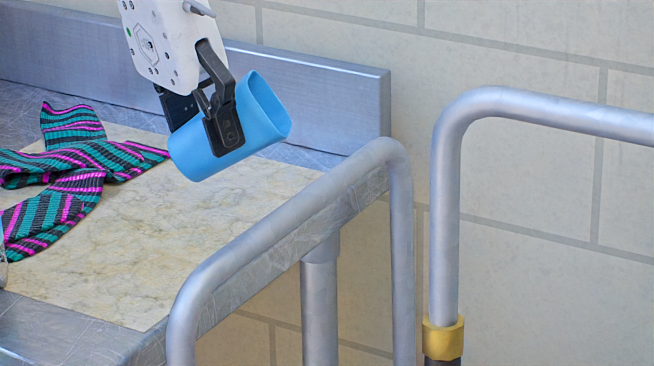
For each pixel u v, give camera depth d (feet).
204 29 4.222
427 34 5.272
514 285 5.477
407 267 5.351
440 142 4.041
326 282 5.488
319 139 5.455
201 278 4.251
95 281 4.632
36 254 4.799
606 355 5.385
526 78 5.135
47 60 6.007
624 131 3.748
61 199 5.082
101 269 4.700
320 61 5.365
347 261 5.837
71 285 4.613
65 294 4.563
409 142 5.480
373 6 5.343
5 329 4.390
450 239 4.163
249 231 4.464
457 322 4.296
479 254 5.506
